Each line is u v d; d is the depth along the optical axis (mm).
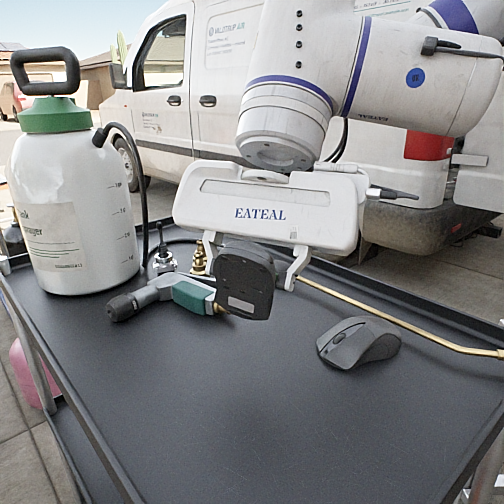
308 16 376
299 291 617
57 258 585
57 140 541
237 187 404
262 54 387
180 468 337
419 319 534
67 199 550
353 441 357
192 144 3306
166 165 3785
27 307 598
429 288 2321
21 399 1589
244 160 2830
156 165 3950
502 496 1158
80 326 545
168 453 351
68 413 856
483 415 379
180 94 3235
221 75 2802
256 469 334
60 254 581
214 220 403
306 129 374
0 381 1692
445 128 404
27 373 1380
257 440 361
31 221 566
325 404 399
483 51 363
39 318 568
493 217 2435
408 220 1979
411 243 2011
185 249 792
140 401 411
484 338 489
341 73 380
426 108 386
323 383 426
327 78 382
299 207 375
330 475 327
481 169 1812
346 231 355
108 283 628
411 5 1749
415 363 452
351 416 383
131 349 493
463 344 481
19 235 1636
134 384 435
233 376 441
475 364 447
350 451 347
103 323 550
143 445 360
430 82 370
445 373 435
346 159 2176
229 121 2850
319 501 307
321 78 379
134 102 3891
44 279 614
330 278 654
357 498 308
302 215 373
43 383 819
